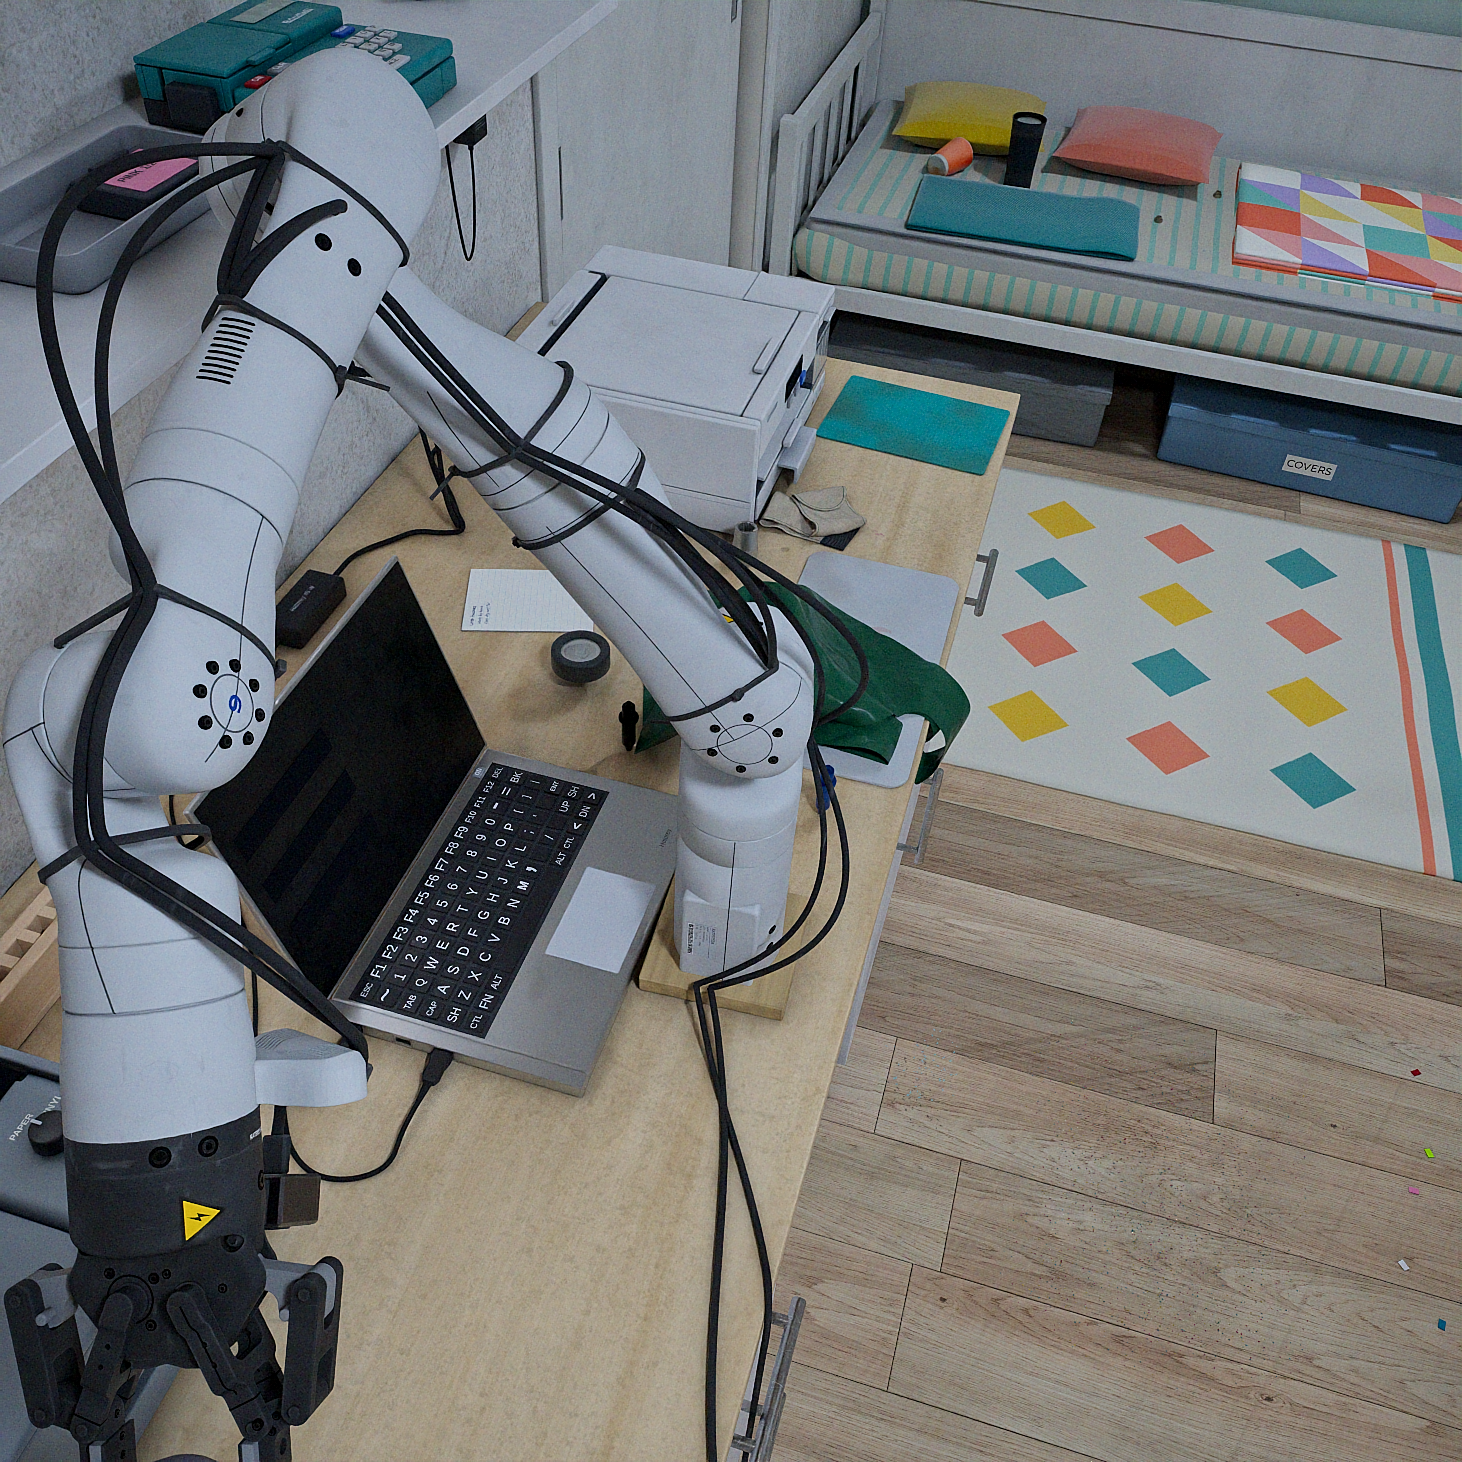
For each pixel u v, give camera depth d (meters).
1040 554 3.132
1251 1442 1.748
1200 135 3.513
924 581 1.541
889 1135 2.037
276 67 1.042
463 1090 1.044
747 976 1.068
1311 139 3.681
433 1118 1.025
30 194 0.905
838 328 3.538
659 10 2.289
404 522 1.573
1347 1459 1.740
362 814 1.113
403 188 0.664
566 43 1.285
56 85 1.013
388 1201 0.976
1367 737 2.737
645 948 1.151
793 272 3.345
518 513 0.787
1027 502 3.282
